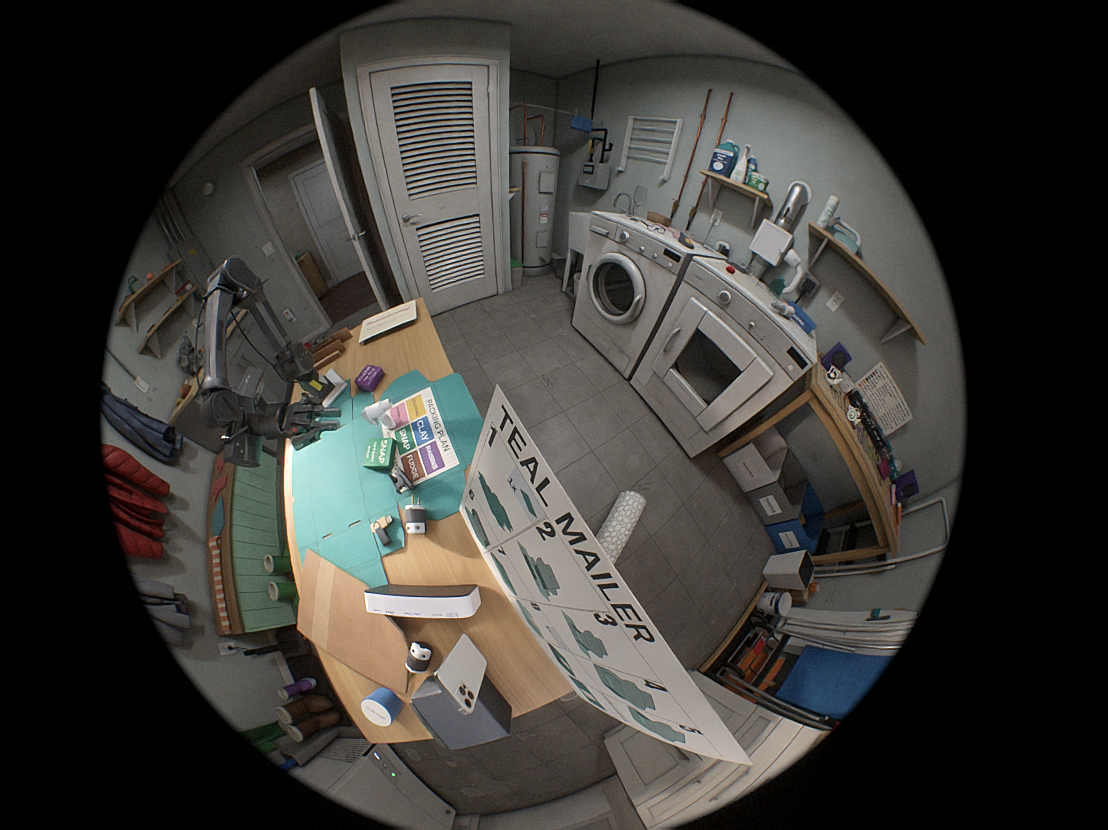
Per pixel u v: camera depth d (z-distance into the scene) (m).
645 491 1.127
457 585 0.297
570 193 1.743
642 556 0.940
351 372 0.529
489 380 1.481
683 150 0.663
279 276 1.059
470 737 0.102
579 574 0.119
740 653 0.511
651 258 0.865
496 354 1.609
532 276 2.318
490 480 0.198
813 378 0.524
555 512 0.126
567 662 0.175
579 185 1.439
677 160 0.753
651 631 0.076
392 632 0.225
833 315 0.474
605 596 0.102
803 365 0.441
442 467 0.405
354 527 0.322
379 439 0.404
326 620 0.205
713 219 0.853
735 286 0.581
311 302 1.496
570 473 1.179
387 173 0.716
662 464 1.211
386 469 0.392
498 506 0.198
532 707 0.175
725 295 0.628
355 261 2.537
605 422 1.349
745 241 0.772
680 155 0.708
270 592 0.438
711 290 0.687
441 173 0.899
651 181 1.029
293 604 0.557
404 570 0.299
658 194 1.066
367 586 0.260
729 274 0.634
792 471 0.934
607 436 1.300
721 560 0.876
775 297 0.665
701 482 1.145
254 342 0.892
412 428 0.444
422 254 1.351
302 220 1.433
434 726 0.106
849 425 0.373
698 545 0.943
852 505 0.467
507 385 1.464
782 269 0.654
